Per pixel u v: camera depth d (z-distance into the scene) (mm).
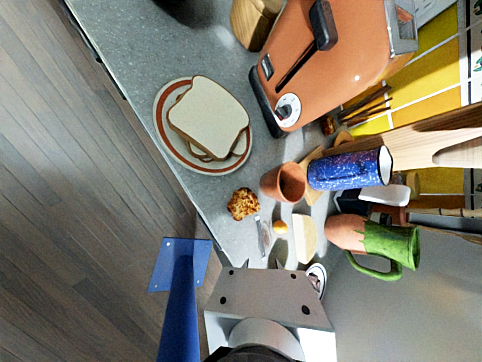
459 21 247
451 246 347
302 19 138
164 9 184
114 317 795
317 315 89
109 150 801
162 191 938
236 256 233
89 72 765
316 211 364
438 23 262
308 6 130
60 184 700
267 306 99
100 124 784
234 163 215
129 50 163
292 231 311
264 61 190
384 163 249
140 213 871
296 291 110
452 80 279
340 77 140
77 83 740
